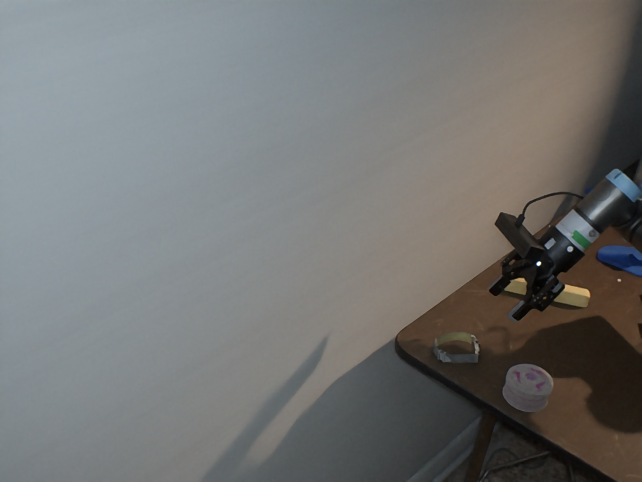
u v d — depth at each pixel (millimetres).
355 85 1348
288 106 1247
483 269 2053
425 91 1510
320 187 1396
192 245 1221
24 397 1103
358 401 1850
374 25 1317
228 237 1274
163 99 1061
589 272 1953
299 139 1300
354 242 1551
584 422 1581
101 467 1284
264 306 1424
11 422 1105
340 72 1304
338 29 1257
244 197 1262
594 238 1597
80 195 1028
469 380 1635
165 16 1008
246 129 1200
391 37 1364
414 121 1526
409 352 1678
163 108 1067
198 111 1115
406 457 2208
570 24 1831
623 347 1760
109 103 1001
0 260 981
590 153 2255
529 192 2060
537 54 1775
